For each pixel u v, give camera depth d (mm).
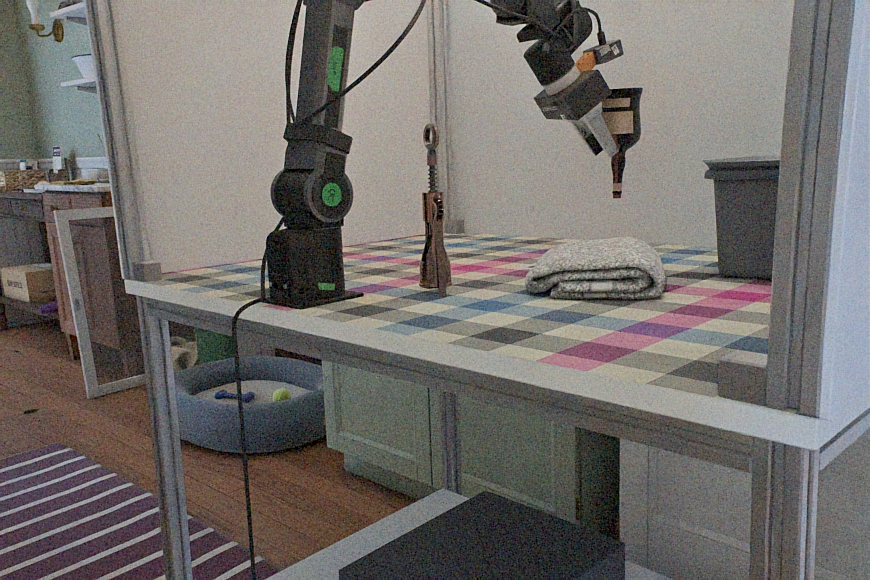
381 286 965
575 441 1625
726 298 811
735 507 1404
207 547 1892
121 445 2619
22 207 3869
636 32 1221
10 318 4587
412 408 1975
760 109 1112
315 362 3173
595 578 1139
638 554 1556
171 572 1183
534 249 1252
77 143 4228
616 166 1170
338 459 2410
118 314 3292
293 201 857
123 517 2082
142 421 2846
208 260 1200
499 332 701
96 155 4097
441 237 870
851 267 454
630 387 548
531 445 1720
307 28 860
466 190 1521
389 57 1422
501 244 1333
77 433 2757
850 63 422
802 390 466
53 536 2004
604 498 1734
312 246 856
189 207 1167
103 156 4043
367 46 1382
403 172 1481
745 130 1131
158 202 1131
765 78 1101
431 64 1491
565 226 1372
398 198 1480
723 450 520
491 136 1455
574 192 1347
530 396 635
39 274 4233
